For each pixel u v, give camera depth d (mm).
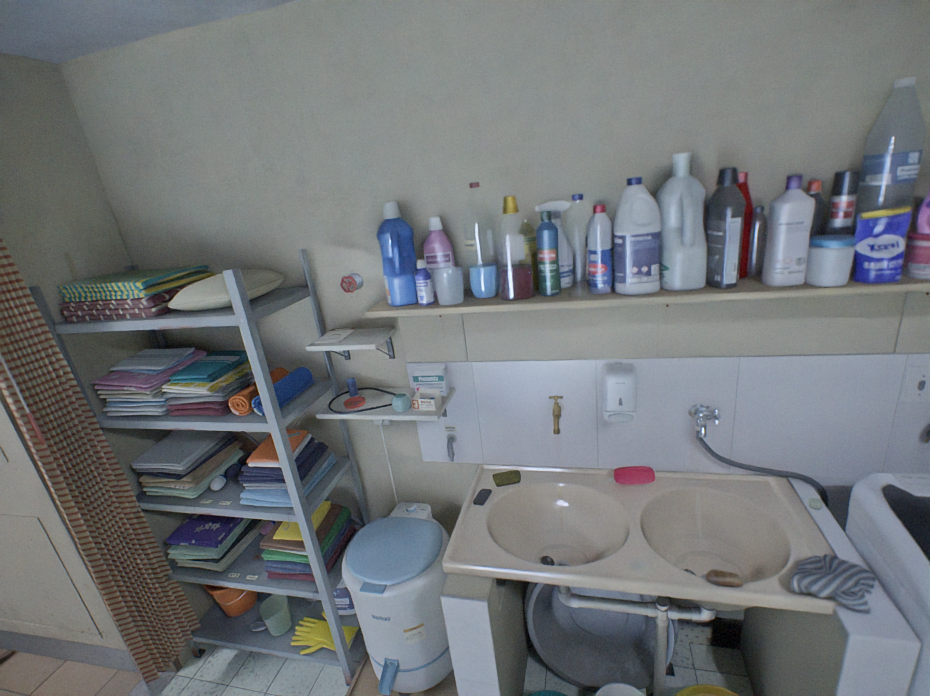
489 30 1355
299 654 2002
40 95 1663
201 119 1668
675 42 1261
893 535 1146
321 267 1768
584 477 1756
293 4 1450
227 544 2031
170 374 1763
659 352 1569
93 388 1815
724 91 1274
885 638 1058
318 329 1839
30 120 1631
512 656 1675
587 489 1698
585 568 1356
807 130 1262
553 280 1392
